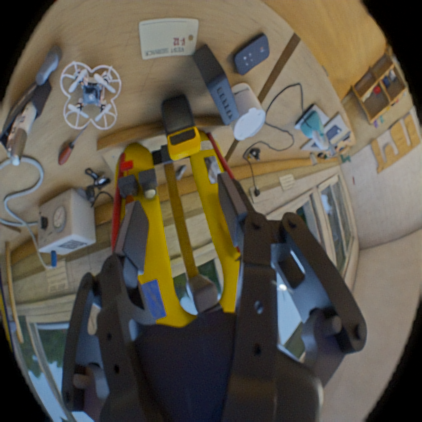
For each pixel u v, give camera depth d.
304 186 1.015
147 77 0.187
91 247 0.429
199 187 0.324
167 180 0.425
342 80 0.981
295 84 0.290
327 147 0.461
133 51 0.133
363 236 1.539
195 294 0.239
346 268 1.174
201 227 0.617
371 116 0.878
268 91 0.316
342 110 0.435
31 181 0.133
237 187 0.077
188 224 0.601
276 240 0.051
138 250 0.069
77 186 0.298
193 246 0.585
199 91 0.265
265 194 0.800
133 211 0.071
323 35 0.498
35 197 0.174
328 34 0.457
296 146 0.770
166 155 0.307
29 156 0.095
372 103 0.749
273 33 0.157
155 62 0.169
